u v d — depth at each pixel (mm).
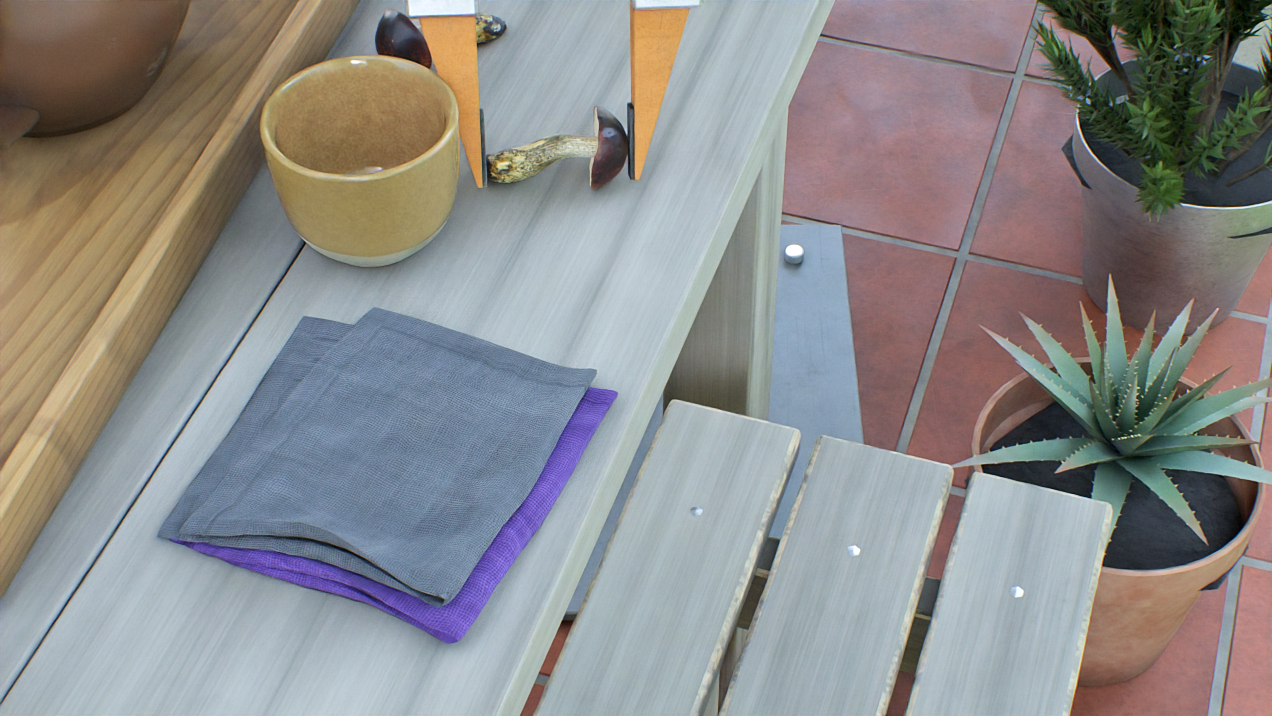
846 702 1024
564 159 854
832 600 1070
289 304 791
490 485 707
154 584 693
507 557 690
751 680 1034
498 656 670
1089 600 1070
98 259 799
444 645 674
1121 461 1439
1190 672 1564
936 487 1126
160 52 839
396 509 705
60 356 760
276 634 677
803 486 1128
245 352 772
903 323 1841
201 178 798
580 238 818
